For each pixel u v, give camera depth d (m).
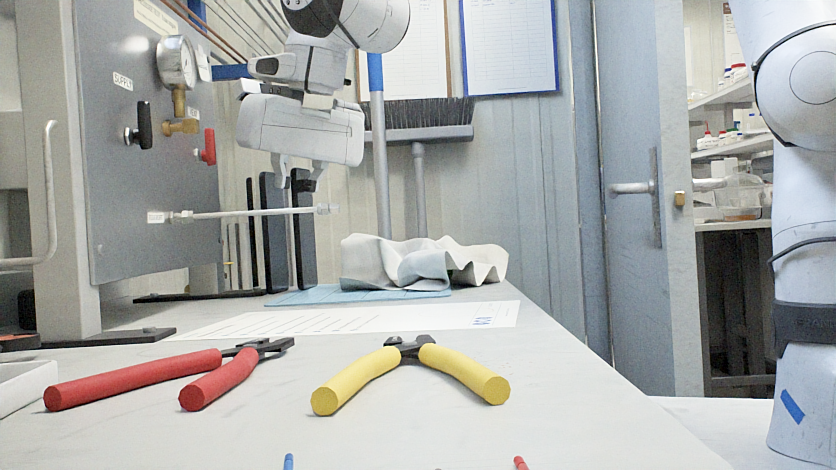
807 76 0.683
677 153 1.185
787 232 0.777
